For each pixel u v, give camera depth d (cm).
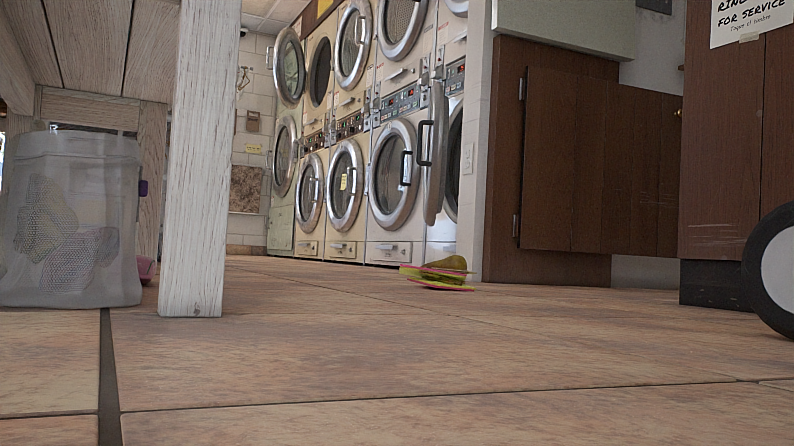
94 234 72.3
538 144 228.6
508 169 227.9
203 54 69.8
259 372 40.6
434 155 255.1
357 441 27.0
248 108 632.5
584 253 242.0
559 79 233.0
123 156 75.6
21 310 67.8
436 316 85.6
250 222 630.8
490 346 58.7
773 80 132.6
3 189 142.1
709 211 144.0
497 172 225.9
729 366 55.0
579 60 243.0
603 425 32.1
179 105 68.6
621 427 31.9
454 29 313.0
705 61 147.9
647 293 209.3
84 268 75.4
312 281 164.6
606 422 32.7
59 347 46.1
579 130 236.2
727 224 139.6
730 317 117.0
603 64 248.0
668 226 252.8
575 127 235.8
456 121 310.8
